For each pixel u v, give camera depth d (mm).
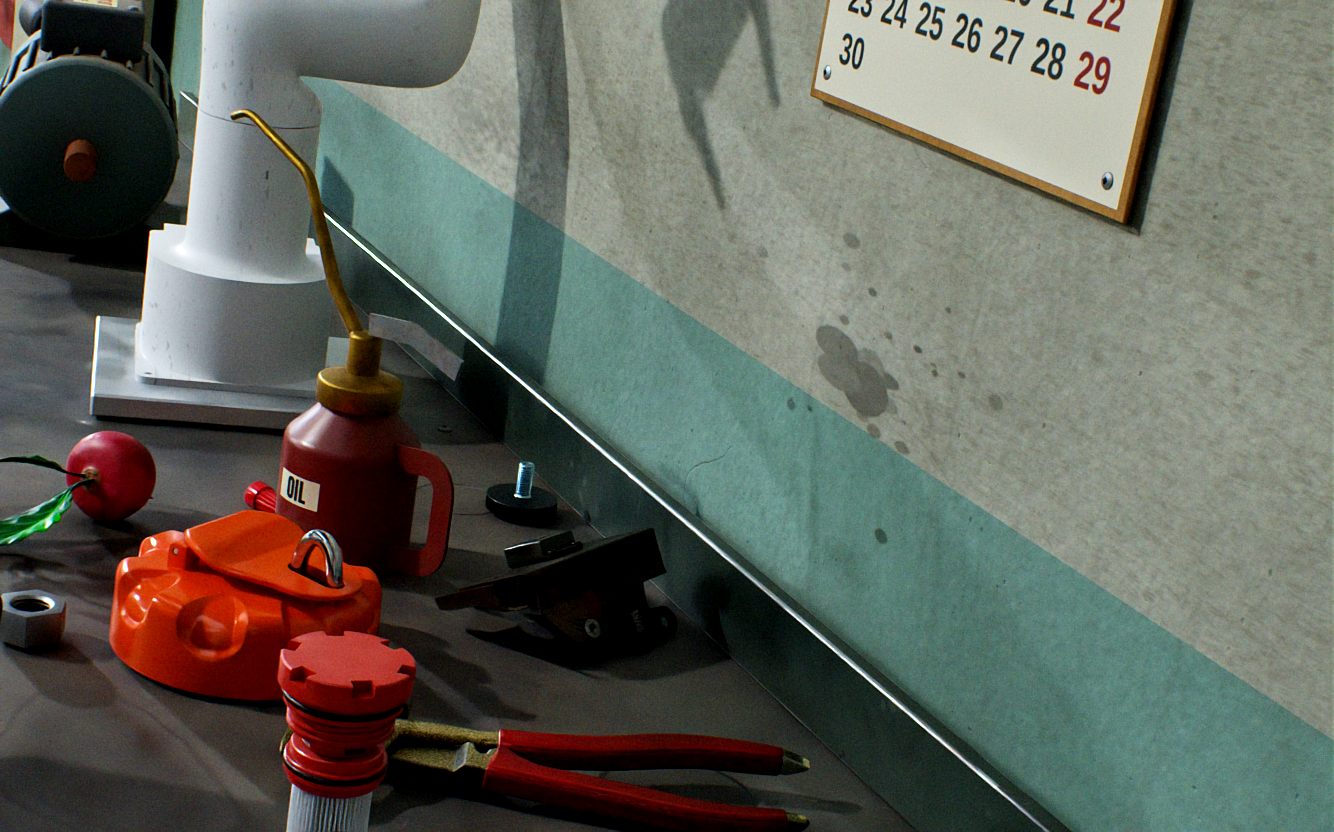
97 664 1007
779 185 1141
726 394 1190
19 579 1086
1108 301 892
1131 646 875
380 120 1722
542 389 1392
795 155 1126
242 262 1384
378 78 1379
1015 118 940
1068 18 907
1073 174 902
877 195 1054
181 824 877
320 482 1140
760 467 1155
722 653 1145
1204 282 839
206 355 1380
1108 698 888
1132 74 869
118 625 1010
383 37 1356
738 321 1179
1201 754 836
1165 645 856
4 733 927
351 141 1787
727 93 1195
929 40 1001
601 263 1341
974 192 980
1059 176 911
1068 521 914
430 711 1017
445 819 918
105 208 1685
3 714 943
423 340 1126
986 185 971
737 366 1180
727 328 1191
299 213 1398
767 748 984
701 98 1223
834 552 1085
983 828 932
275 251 1391
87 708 962
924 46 1005
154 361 1400
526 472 1292
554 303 1405
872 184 1058
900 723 992
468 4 1379
